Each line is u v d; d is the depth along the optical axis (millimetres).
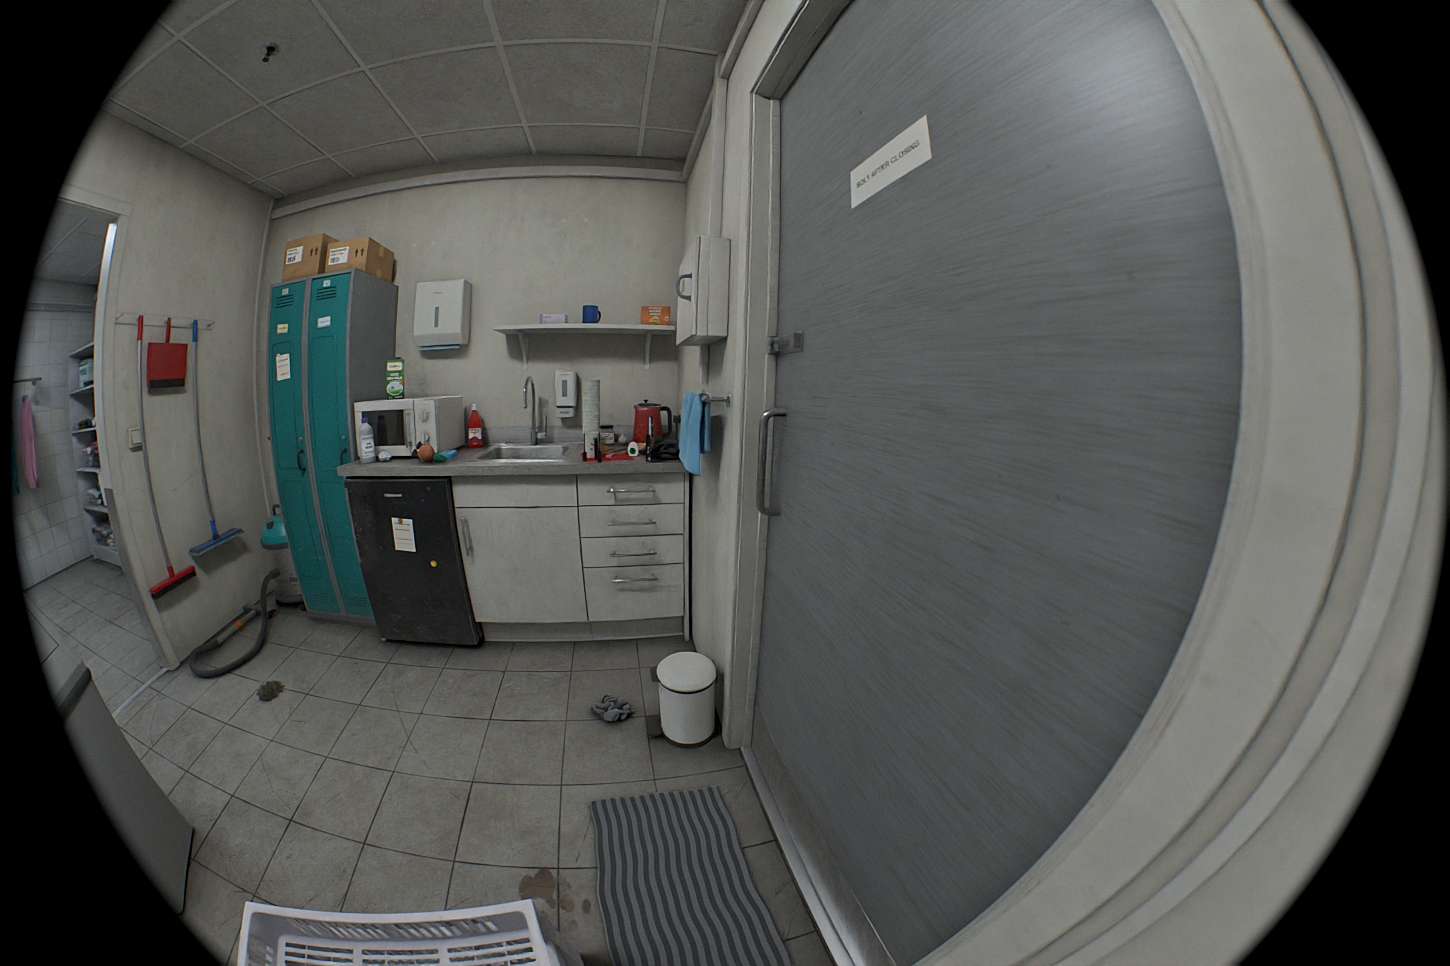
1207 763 81
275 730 678
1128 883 85
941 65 334
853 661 628
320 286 1175
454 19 656
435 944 239
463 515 1467
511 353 1906
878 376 575
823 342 738
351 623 1460
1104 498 247
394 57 713
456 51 815
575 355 2001
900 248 497
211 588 947
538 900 547
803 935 517
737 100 987
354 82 734
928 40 337
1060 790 224
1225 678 90
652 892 632
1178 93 103
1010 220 314
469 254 1738
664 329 1890
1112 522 238
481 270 1776
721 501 1236
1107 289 228
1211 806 67
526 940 345
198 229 688
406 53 721
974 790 328
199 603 836
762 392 989
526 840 721
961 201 373
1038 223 282
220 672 719
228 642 911
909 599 501
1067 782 221
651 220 1968
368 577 1335
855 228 600
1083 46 158
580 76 1139
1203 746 88
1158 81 113
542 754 1058
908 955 306
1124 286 212
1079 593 263
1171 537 184
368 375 1466
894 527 542
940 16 299
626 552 1683
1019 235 307
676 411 2197
